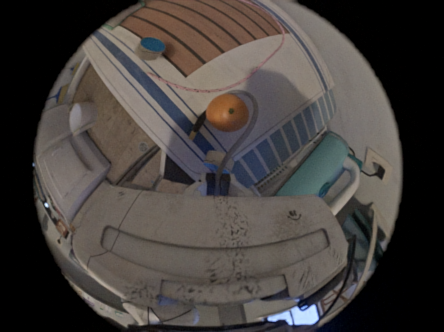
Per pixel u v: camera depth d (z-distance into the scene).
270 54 0.104
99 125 0.773
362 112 0.079
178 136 0.161
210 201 0.073
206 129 0.162
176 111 0.144
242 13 0.053
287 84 0.132
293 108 0.153
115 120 0.809
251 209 0.069
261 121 0.162
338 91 0.122
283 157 0.200
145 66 0.099
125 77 0.098
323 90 0.130
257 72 0.124
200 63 0.112
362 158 0.140
